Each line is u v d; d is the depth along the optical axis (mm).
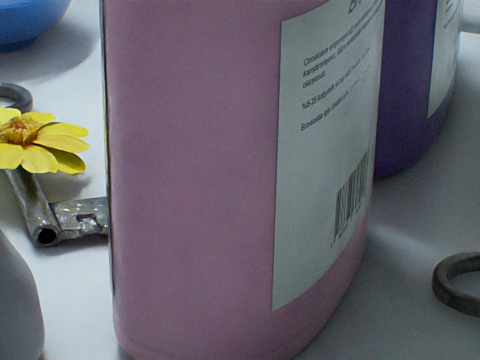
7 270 435
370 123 467
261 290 427
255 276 423
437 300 491
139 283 432
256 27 379
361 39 432
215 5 373
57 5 669
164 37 383
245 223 411
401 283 501
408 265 512
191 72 385
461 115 626
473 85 655
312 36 395
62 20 725
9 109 577
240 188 404
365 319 481
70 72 665
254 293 426
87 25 719
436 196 559
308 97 404
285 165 408
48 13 668
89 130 610
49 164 539
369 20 436
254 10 376
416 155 575
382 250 522
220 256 416
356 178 463
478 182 570
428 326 477
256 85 389
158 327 436
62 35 707
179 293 426
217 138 395
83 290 496
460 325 477
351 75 429
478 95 645
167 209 411
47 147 553
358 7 421
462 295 477
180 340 435
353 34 422
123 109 404
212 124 392
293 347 451
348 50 421
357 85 439
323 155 424
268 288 428
